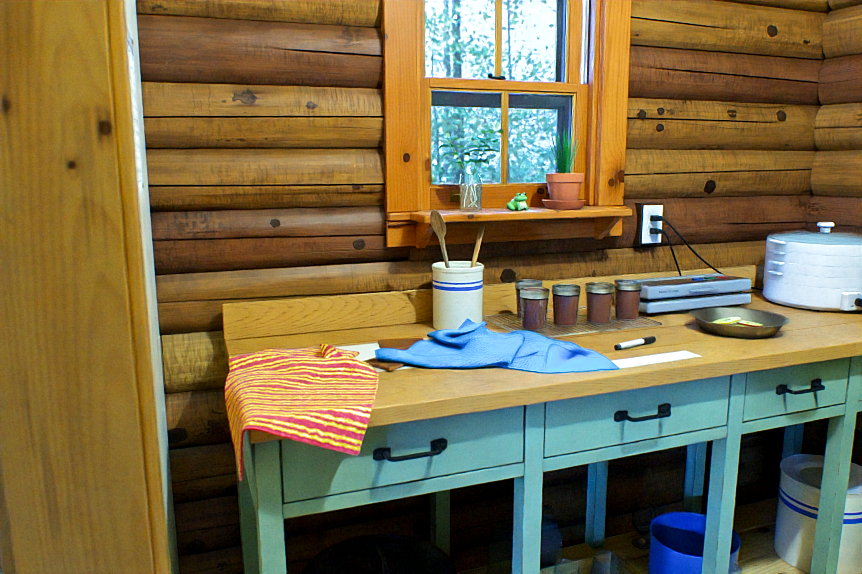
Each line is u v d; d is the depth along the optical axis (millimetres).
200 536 1769
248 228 1683
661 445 1496
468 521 2057
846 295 1892
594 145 1989
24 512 770
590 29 1949
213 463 1753
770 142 2230
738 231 2237
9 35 689
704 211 2175
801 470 2078
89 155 734
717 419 1542
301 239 1733
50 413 763
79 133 727
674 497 2337
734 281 1979
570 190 1849
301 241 1735
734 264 2248
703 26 2060
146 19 1543
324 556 1621
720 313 1843
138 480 810
